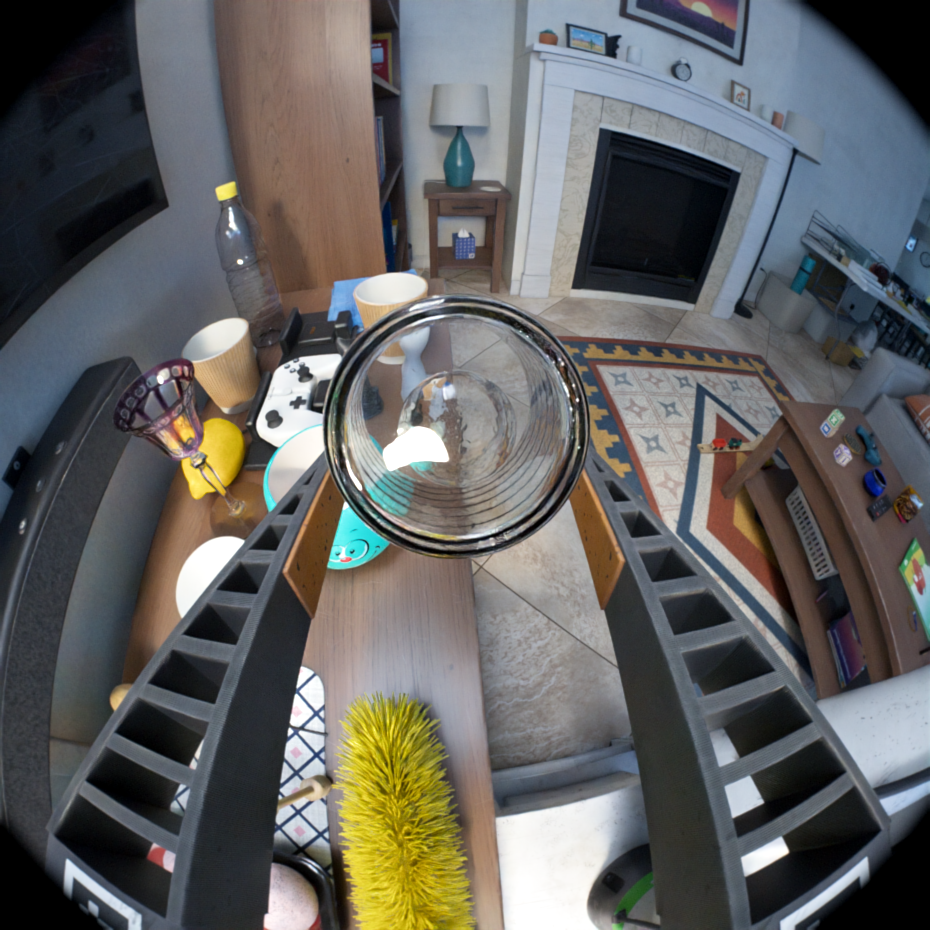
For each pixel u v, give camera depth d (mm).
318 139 508
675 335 1805
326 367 466
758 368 1688
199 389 549
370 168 577
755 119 919
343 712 273
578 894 232
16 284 117
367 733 199
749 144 1061
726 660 52
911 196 943
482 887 176
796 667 767
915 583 445
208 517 383
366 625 323
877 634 459
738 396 1515
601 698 801
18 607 125
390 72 813
